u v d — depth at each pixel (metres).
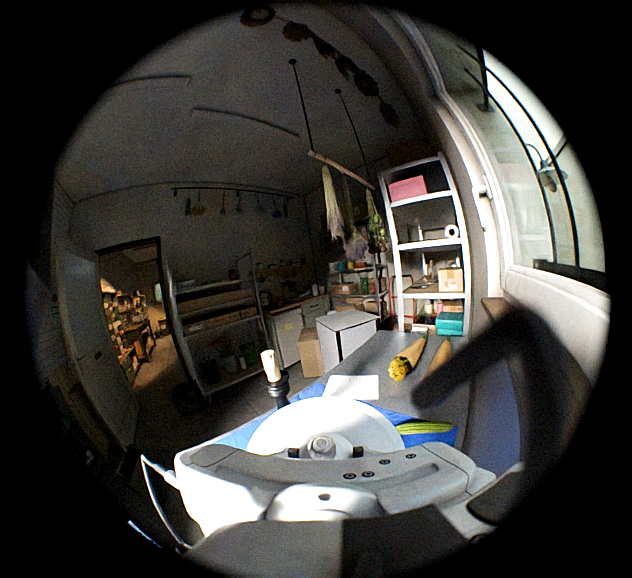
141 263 4.160
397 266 0.995
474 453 0.138
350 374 0.696
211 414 1.341
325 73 0.565
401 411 0.419
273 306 2.448
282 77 0.571
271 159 1.848
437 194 0.703
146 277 4.360
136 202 1.152
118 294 2.060
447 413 0.334
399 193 0.917
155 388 1.601
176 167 1.259
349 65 0.244
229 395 1.716
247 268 2.500
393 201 0.963
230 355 2.067
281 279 2.959
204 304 1.588
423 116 0.621
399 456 0.079
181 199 1.658
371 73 0.519
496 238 0.312
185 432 0.990
